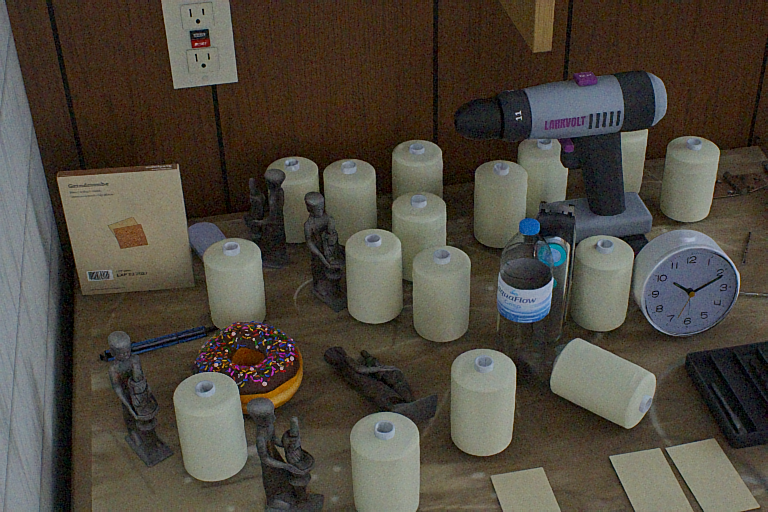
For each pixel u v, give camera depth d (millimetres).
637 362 1182
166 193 1220
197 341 1222
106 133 1332
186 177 1385
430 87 1378
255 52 1310
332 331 1230
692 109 1469
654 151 1495
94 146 1338
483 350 1065
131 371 1064
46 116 1306
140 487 1065
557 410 1130
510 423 1068
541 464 1076
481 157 1449
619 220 1257
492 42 1360
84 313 1263
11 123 1152
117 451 1101
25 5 1229
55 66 1274
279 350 1136
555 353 1195
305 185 1300
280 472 1011
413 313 1209
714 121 1486
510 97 1164
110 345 1045
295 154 1395
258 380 1108
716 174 1449
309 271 1312
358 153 1412
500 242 1320
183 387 1032
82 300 1280
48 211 1337
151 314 1259
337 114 1375
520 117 1160
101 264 1264
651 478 1057
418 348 1206
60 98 1297
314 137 1387
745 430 1091
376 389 1120
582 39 1381
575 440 1099
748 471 1064
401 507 1002
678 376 1164
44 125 1312
